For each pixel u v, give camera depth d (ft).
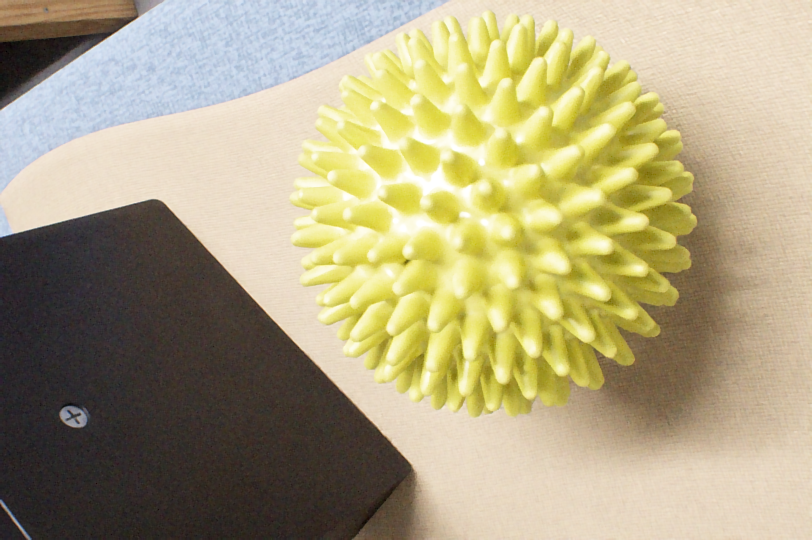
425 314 0.499
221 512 0.653
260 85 0.781
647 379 0.661
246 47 0.779
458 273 0.472
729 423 0.637
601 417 0.687
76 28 4.586
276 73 0.769
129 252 0.795
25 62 5.351
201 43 0.804
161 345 0.738
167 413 0.692
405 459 0.785
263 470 0.700
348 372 0.800
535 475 0.728
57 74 0.923
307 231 0.528
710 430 0.645
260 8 0.763
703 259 0.619
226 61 0.794
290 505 0.689
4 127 0.975
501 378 0.488
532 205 0.473
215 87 0.807
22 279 0.711
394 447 0.789
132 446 0.655
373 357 0.572
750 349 0.617
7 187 0.983
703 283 0.623
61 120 0.921
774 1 0.557
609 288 0.472
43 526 0.575
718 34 0.580
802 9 0.550
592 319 0.504
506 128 0.457
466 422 0.750
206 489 0.661
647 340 0.654
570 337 0.515
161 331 0.749
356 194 0.500
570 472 0.711
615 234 0.486
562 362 0.491
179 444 0.677
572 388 0.694
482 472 0.752
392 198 0.470
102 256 0.775
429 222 0.482
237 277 0.839
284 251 0.805
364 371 0.791
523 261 0.475
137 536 0.605
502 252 0.476
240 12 0.774
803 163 0.571
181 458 0.669
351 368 0.797
